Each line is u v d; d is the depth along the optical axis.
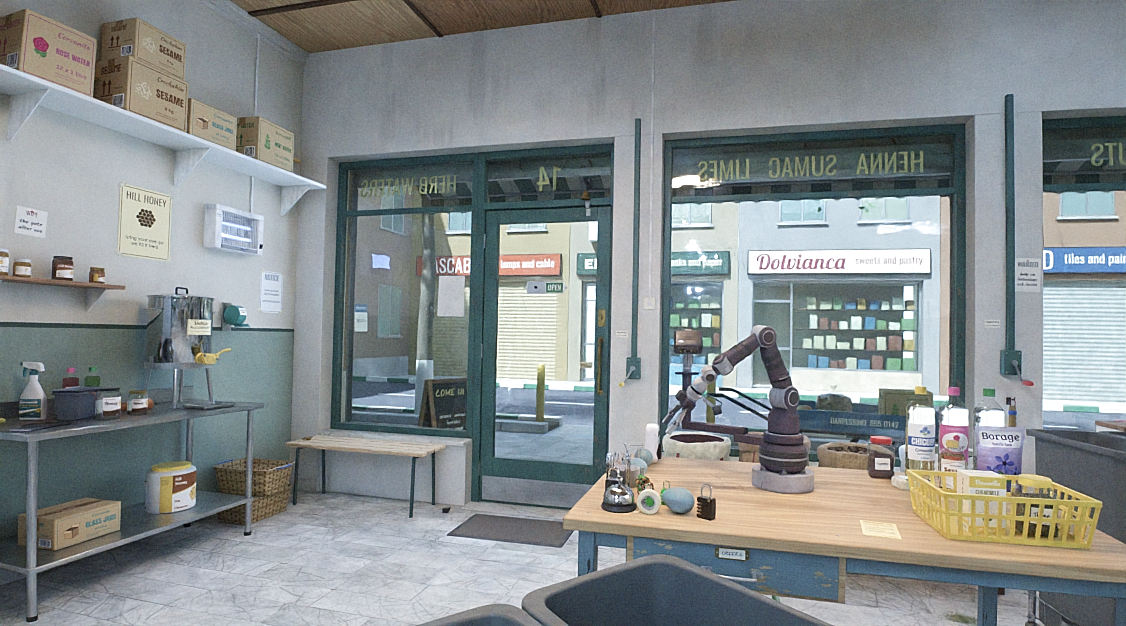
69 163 2.821
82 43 2.617
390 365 15.767
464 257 16.185
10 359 2.595
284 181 4.040
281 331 4.215
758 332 1.546
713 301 14.836
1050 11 3.131
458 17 3.841
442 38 4.085
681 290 16.309
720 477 1.692
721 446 3.143
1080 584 1.067
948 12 3.264
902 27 3.325
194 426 3.530
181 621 2.308
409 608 2.473
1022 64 3.163
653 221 3.672
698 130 3.613
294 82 4.290
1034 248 3.130
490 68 3.984
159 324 3.047
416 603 2.522
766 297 15.720
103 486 3.008
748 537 1.190
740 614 0.752
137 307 3.173
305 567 2.878
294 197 4.155
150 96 2.948
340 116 4.284
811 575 1.172
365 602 2.518
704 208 14.612
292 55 4.251
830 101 3.418
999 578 1.102
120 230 3.071
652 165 3.670
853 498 1.482
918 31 3.303
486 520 3.661
